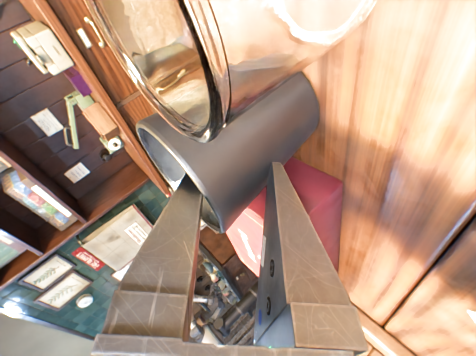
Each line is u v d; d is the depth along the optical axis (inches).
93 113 46.40
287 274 4.04
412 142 5.10
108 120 47.08
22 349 77.86
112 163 66.86
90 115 46.22
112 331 3.16
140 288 3.64
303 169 8.14
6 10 42.76
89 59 39.50
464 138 4.37
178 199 4.69
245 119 5.26
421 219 6.15
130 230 77.55
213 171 4.83
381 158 5.91
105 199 63.24
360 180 6.89
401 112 4.89
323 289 3.96
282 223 4.64
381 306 10.63
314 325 3.49
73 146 53.35
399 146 5.37
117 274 86.95
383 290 9.67
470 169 4.61
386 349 11.34
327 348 3.33
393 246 7.58
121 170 68.95
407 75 4.41
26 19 44.62
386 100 4.96
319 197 7.30
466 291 6.54
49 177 58.74
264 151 5.47
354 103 5.54
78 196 65.21
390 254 7.94
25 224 59.31
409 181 5.73
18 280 66.28
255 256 10.88
